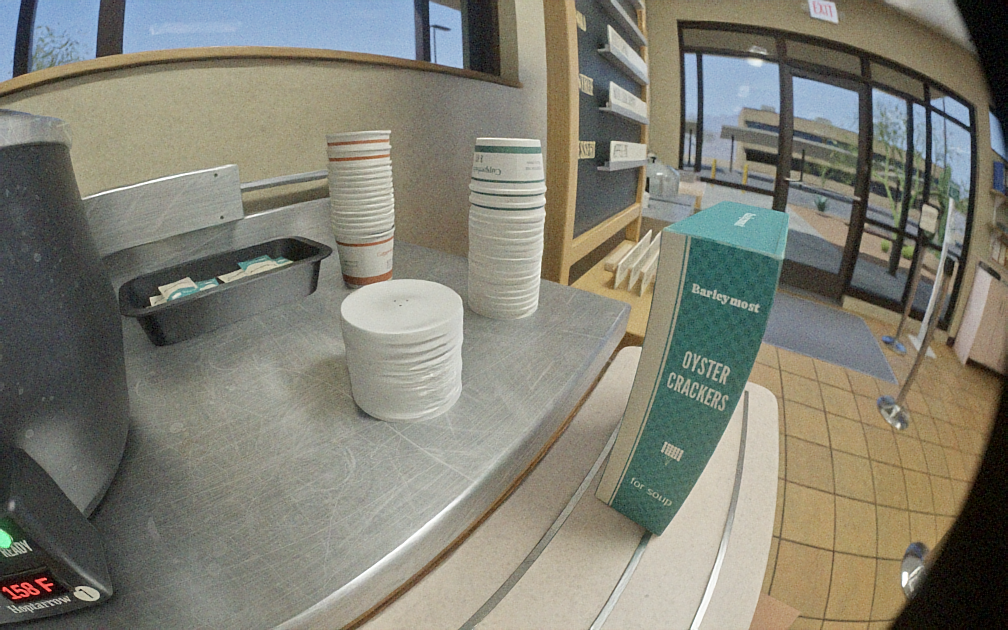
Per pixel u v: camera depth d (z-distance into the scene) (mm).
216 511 188
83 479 135
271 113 610
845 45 1153
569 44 477
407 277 593
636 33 744
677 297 177
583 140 615
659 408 195
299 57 606
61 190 155
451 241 1076
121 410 201
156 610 102
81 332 155
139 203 421
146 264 474
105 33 385
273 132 624
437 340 268
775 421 267
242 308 452
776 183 2206
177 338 392
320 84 664
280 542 173
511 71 1160
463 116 991
